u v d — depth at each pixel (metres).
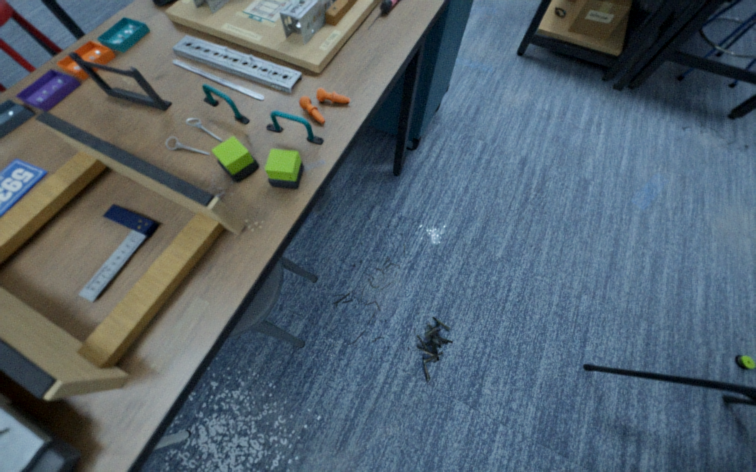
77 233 0.416
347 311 1.098
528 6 1.912
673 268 1.175
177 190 0.346
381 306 1.106
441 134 1.458
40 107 0.501
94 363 0.321
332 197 1.303
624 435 0.941
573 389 0.995
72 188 0.423
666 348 1.051
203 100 0.526
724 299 1.125
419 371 1.015
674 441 0.936
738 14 1.889
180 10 0.602
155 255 0.403
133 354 0.351
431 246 1.209
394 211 1.276
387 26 0.618
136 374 0.342
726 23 1.849
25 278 0.389
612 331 1.074
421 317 1.090
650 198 1.311
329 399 0.978
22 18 1.221
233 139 0.433
